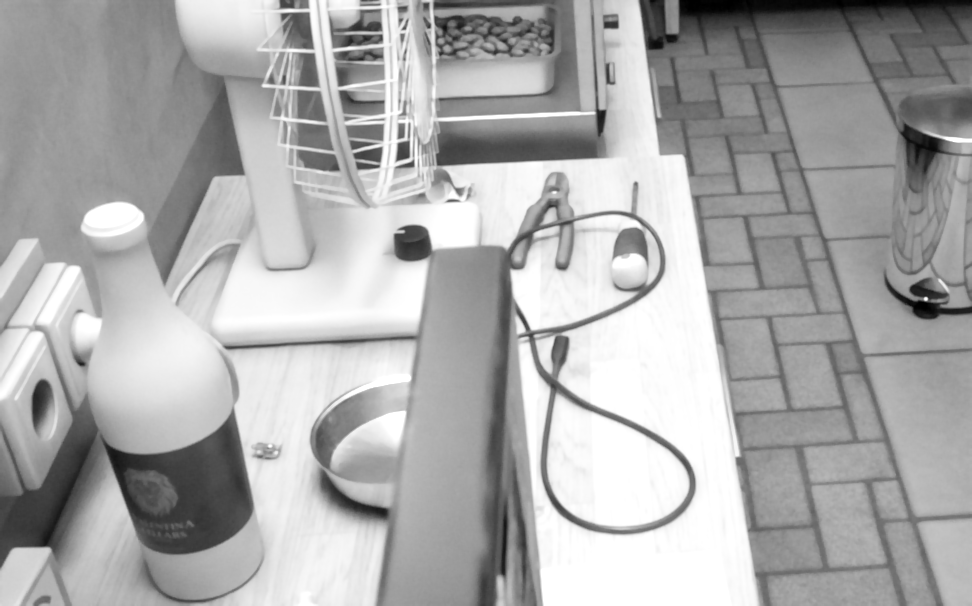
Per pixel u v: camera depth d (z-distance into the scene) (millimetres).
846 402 2550
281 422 1079
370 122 1456
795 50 3952
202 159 1416
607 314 1197
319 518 984
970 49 3939
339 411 1035
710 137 3483
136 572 941
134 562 949
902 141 2667
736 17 4168
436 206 1308
